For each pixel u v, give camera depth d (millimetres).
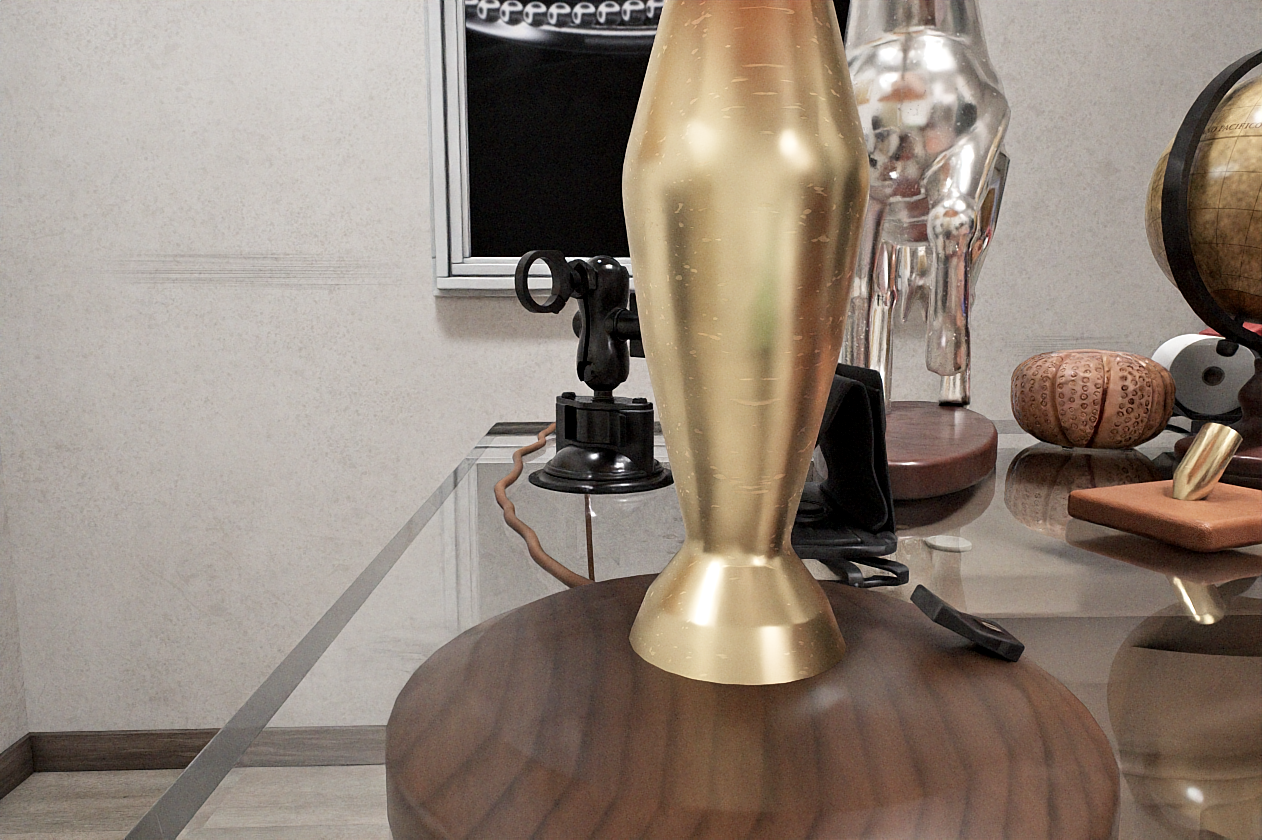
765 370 162
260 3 1428
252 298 1491
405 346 1513
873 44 442
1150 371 585
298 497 1541
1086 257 1540
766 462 169
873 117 431
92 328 1487
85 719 1580
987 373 1561
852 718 156
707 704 159
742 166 152
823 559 319
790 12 156
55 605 1549
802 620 173
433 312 1507
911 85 421
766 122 152
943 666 179
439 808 144
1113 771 157
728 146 152
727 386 164
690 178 156
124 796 1501
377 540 1557
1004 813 137
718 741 148
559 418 511
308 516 1546
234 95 1446
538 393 1533
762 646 168
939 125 424
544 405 1536
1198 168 501
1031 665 195
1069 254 1538
